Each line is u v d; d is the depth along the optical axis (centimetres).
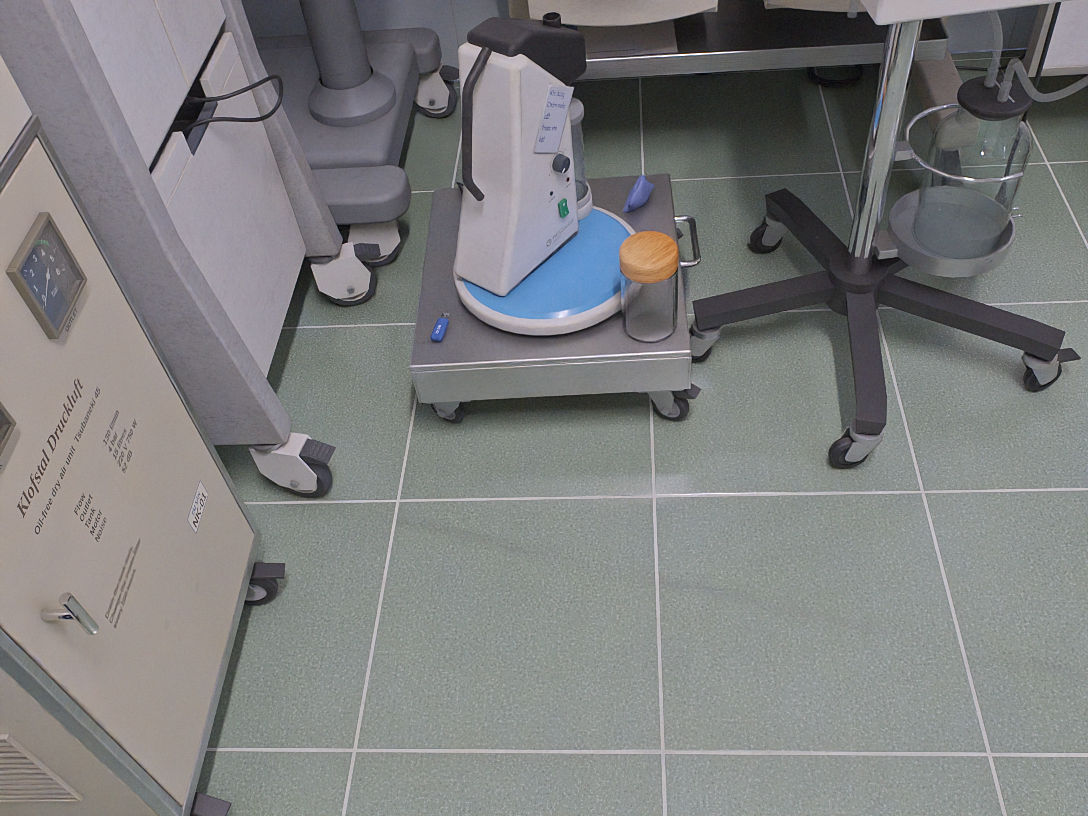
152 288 124.9
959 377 163.1
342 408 170.3
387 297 188.2
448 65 219.4
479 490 156.2
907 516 146.3
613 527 149.4
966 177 136.3
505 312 149.4
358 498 157.2
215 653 124.0
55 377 91.7
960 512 146.0
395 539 151.4
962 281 177.8
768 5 170.2
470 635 139.5
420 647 138.9
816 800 120.7
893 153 140.3
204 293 128.0
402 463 161.1
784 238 189.6
